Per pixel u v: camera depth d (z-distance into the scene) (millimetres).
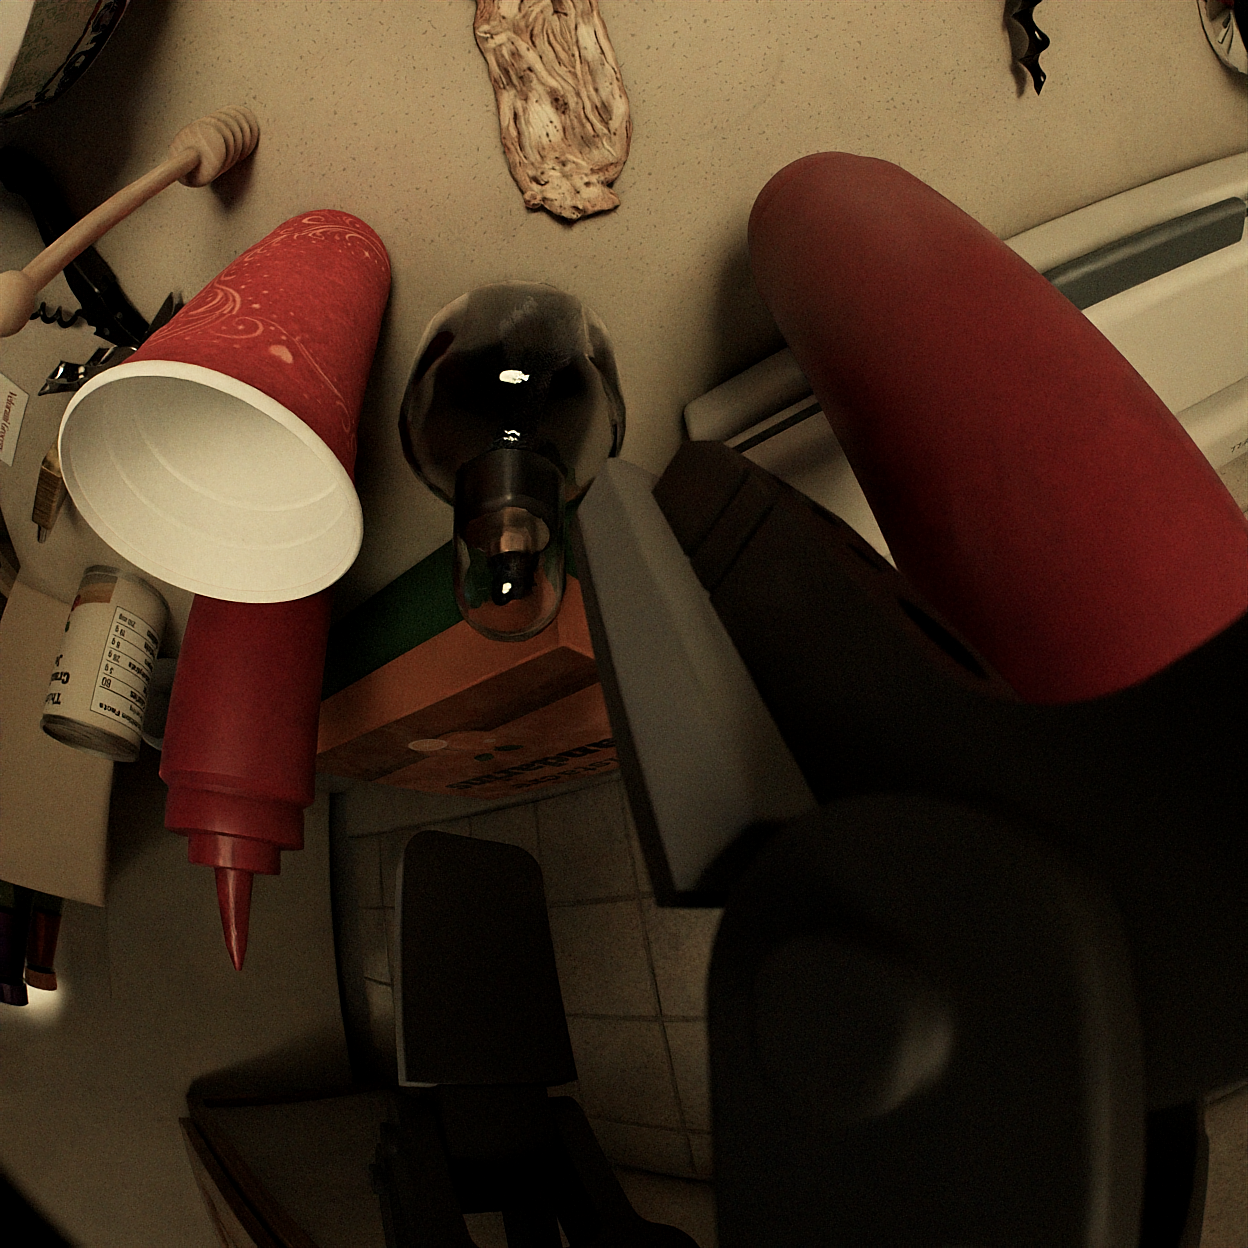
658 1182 266
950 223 76
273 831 114
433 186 129
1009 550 56
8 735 154
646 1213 219
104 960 269
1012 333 61
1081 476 50
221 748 110
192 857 99
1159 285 124
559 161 129
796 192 100
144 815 415
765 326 204
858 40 106
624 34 101
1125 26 80
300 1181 182
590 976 392
